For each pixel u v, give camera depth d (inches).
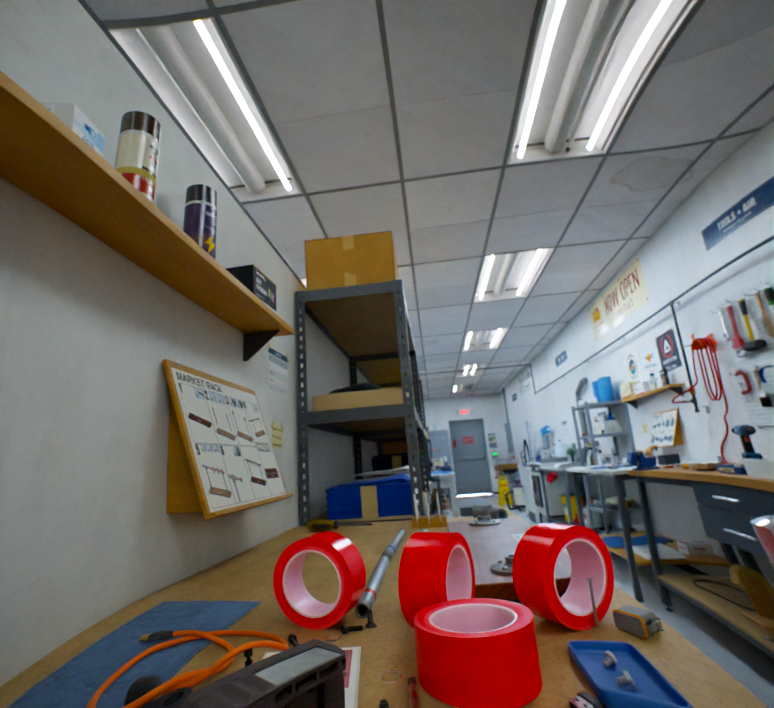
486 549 30.47
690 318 126.84
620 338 170.35
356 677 15.82
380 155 97.31
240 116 88.50
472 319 219.87
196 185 36.91
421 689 14.86
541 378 309.36
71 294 25.53
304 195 109.25
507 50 72.83
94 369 26.87
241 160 97.89
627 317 169.00
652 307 148.88
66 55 27.58
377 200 113.99
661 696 14.45
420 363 314.39
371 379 151.12
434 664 14.37
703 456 126.42
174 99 82.51
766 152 97.48
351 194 110.67
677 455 125.85
